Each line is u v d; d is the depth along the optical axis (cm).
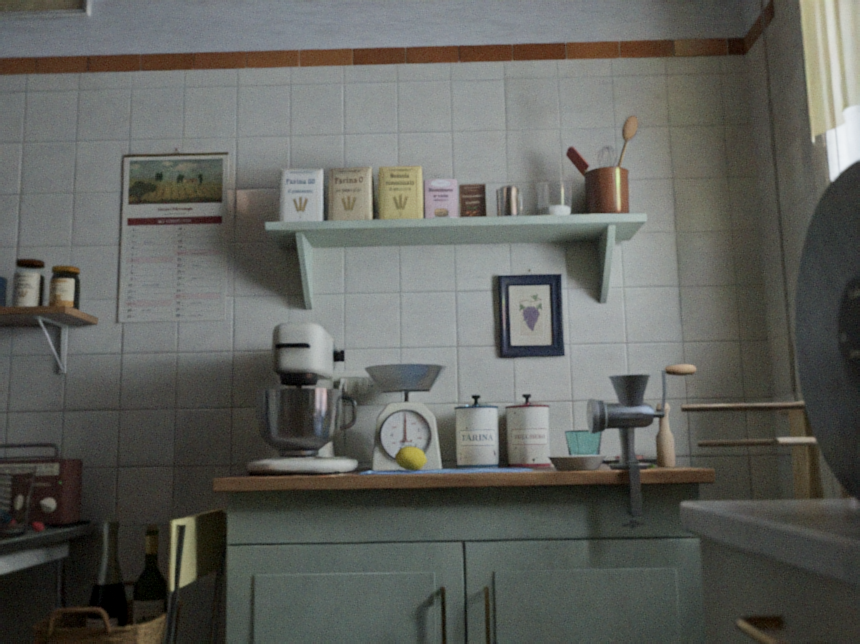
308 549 181.9
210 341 229.7
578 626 178.0
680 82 238.0
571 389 225.7
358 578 180.4
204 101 240.1
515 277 229.0
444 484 178.5
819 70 185.9
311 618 179.4
